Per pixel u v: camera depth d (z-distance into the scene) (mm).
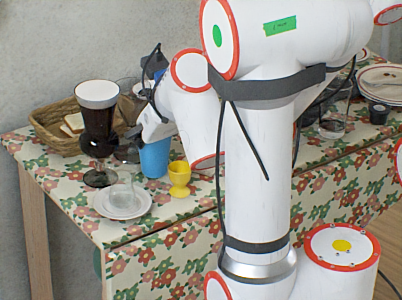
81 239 2326
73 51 2057
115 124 1973
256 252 1328
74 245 2320
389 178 2128
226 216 1343
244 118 1241
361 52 2367
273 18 1171
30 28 1966
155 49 1686
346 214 2092
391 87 2211
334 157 2013
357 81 2214
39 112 2015
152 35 2165
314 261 1407
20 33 1957
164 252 1800
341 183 2029
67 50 2046
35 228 2129
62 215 2254
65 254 2316
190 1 2184
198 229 1827
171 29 2189
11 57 1971
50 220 2239
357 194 2082
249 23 1159
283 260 1350
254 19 1162
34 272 2196
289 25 1177
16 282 2263
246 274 1338
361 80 2212
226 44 1185
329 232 1465
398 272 1714
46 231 2152
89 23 2048
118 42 2117
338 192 2037
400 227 1828
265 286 1342
